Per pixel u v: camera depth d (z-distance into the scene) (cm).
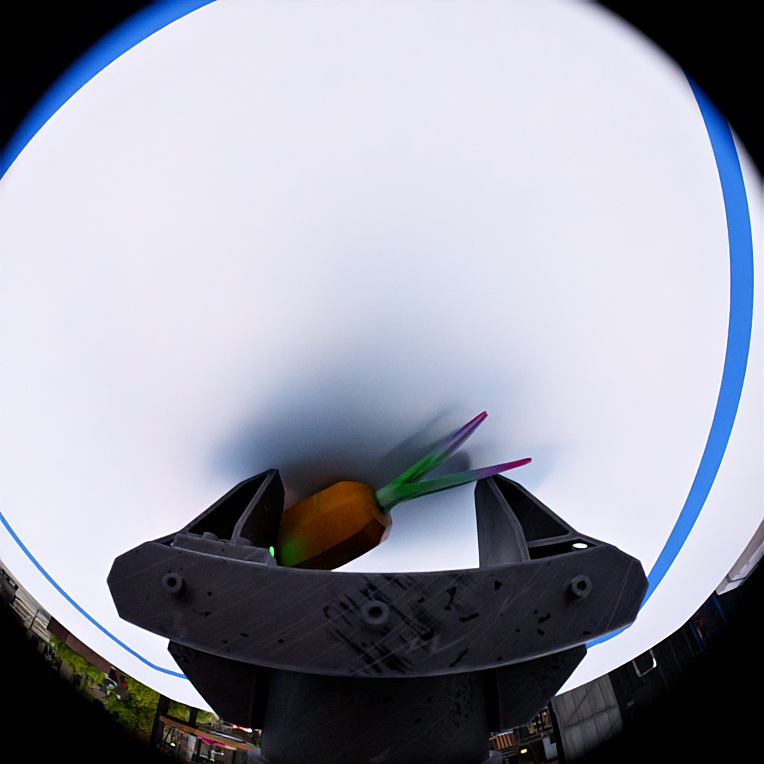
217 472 13.2
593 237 9.6
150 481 13.5
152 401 11.8
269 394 11.8
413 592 5.2
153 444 12.7
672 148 7.6
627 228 9.3
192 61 6.8
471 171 8.9
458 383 11.7
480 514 11.9
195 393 11.7
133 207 8.9
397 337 11.0
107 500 14.3
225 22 6.1
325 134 8.5
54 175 7.7
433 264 10.1
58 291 9.8
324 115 8.2
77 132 7.1
